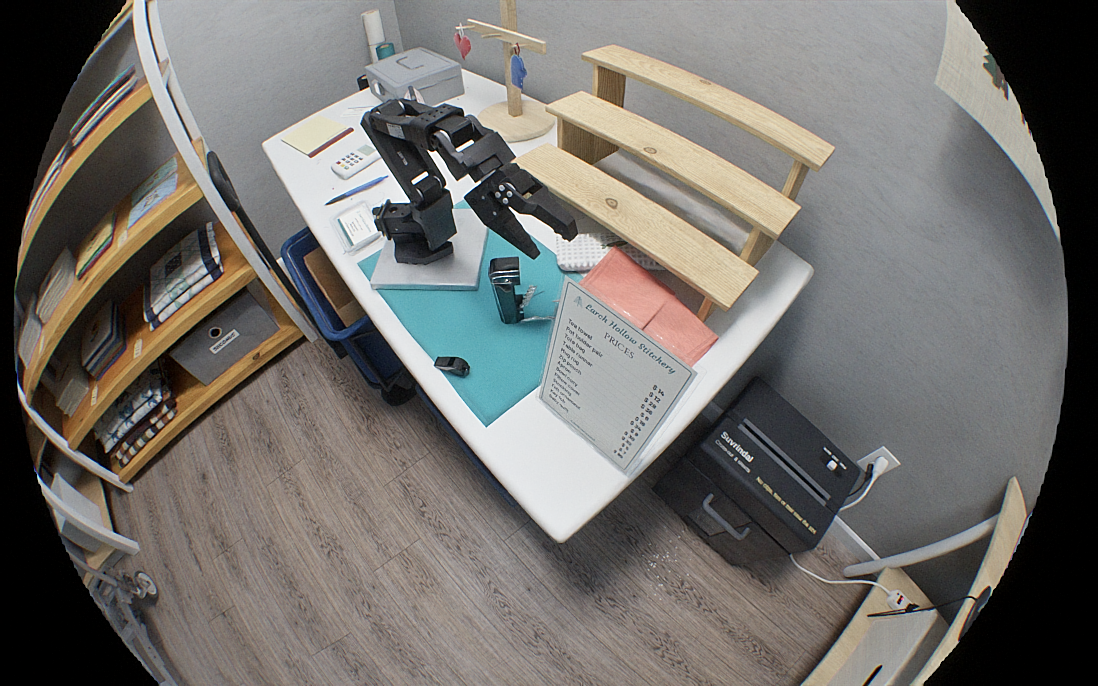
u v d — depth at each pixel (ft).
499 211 1.406
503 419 1.679
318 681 2.614
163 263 3.401
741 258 1.803
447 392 1.749
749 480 2.344
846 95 1.460
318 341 4.783
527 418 1.679
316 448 4.031
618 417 1.376
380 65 3.144
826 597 2.942
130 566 2.836
